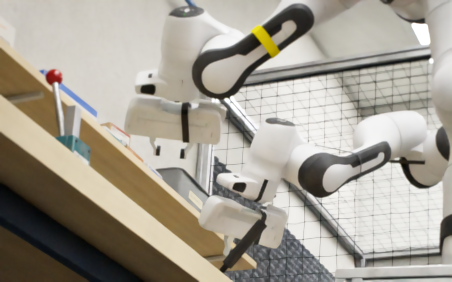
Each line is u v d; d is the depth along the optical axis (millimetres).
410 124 2663
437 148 2654
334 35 4901
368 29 4841
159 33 3488
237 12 4110
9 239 1548
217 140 2346
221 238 3125
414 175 2754
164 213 2972
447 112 1804
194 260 1664
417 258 5148
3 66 2274
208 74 2141
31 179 1348
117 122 3185
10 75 2308
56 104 2108
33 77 2310
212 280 1718
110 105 3155
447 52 1883
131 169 2717
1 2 2697
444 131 2645
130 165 2695
